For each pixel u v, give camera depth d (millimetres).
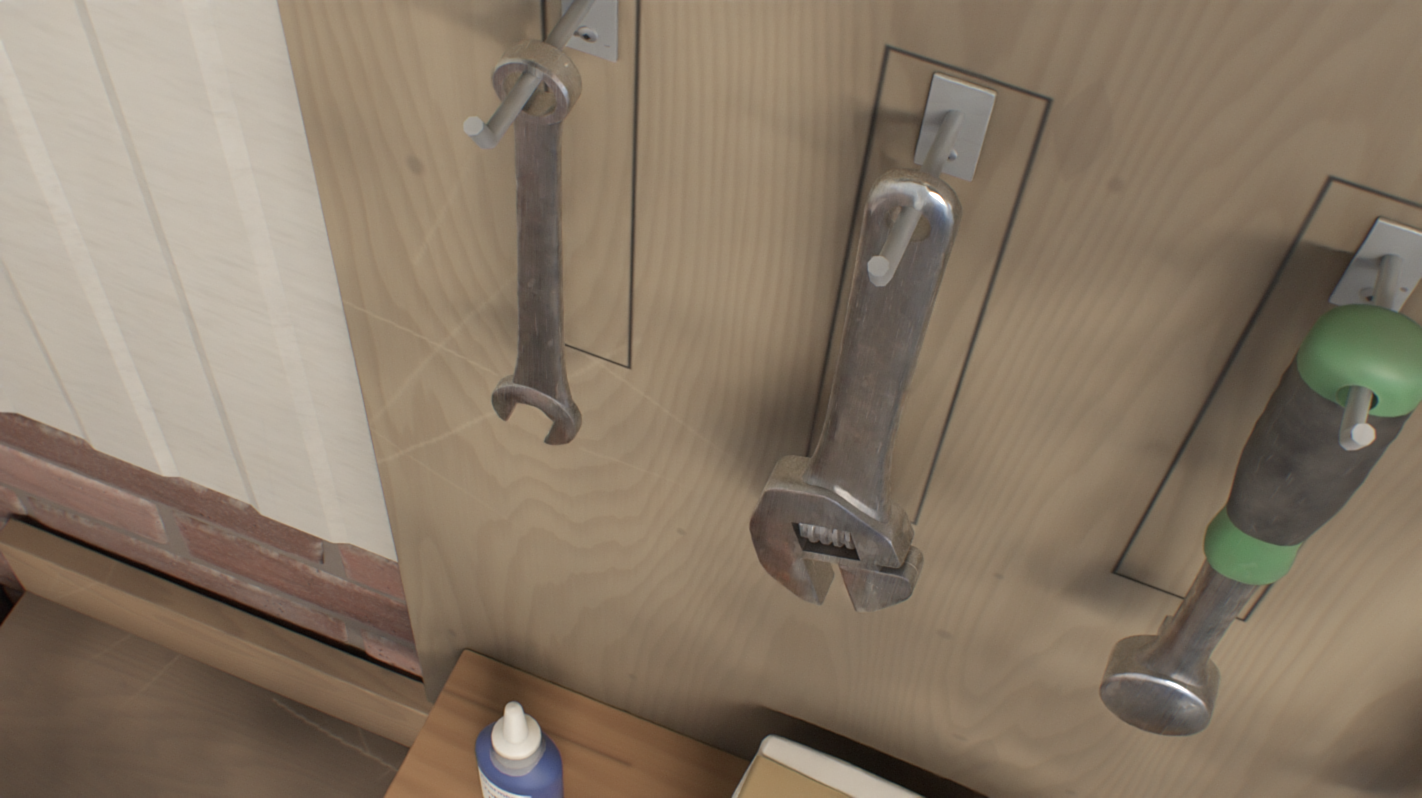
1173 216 448
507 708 746
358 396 789
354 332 662
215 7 596
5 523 1123
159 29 613
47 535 1079
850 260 513
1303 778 659
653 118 495
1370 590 546
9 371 920
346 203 592
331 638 1060
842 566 564
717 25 455
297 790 1073
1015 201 465
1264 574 474
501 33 491
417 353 657
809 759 770
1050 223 467
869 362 478
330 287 719
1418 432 478
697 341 578
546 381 552
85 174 722
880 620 687
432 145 546
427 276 610
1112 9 402
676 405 616
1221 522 472
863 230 438
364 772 1082
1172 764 690
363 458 839
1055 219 465
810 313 541
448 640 883
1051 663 662
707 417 614
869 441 507
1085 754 712
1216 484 532
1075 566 600
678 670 802
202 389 846
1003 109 440
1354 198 420
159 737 1087
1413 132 397
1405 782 632
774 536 564
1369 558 532
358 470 852
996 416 547
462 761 849
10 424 972
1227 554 474
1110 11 402
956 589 644
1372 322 404
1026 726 712
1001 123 444
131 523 1028
